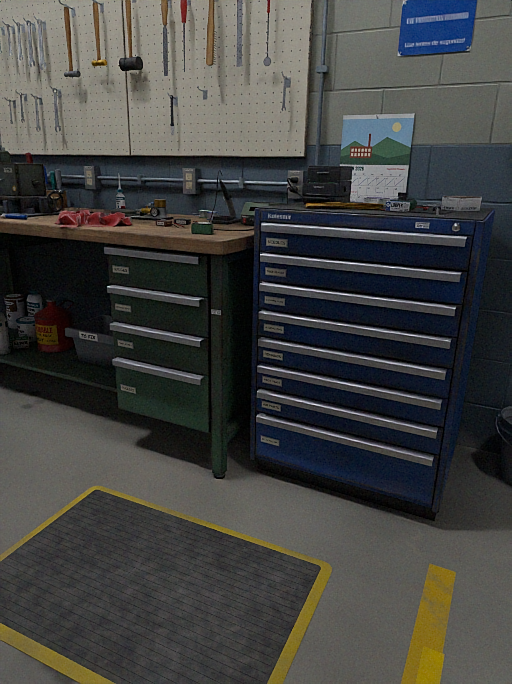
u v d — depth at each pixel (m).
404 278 1.492
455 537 1.644
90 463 2.009
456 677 1.186
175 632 1.273
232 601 1.369
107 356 2.445
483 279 1.912
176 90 2.325
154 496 1.815
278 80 2.106
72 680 1.159
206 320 1.748
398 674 1.190
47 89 2.652
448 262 1.425
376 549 1.583
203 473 1.959
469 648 1.260
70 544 1.563
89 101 2.555
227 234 1.764
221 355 1.761
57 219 1.986
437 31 1.828
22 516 1.697
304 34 2.011
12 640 1.249
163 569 1.472
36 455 2.056
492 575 1.491
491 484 1.931
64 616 1.312
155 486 1.872
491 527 1.695
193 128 2.338
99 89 2.509
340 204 1.651
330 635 1.286
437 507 1.644
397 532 1.660
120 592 1.391
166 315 1.821
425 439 1.599
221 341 1.745
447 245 1.387
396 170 2.013
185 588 1.408
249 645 1.243
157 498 1.804
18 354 2.614
